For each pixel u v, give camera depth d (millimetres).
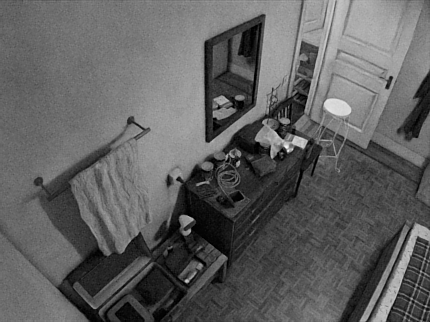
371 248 2806
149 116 1647
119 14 1189
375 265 2677
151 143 1772
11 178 1145
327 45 3419
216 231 2354
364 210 3121
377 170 3516
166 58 1531
